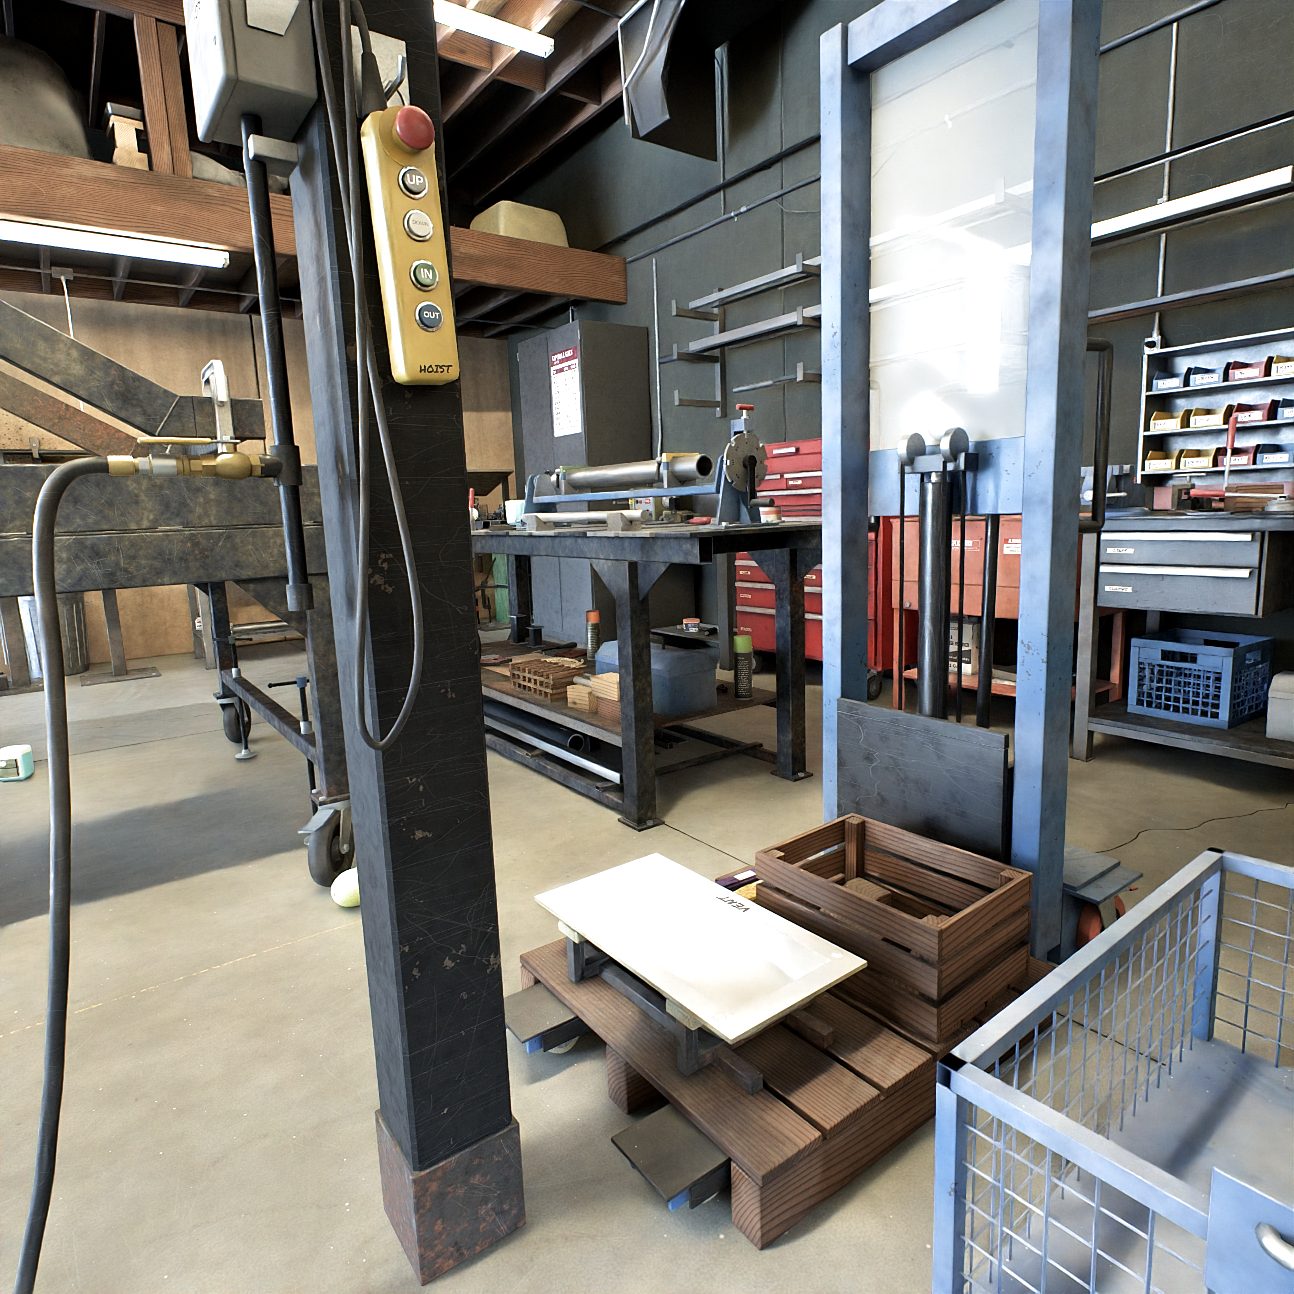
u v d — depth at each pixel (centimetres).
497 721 344.0
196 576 193.8
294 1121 134.4
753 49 473.9
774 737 344.7
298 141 90.4
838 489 184.3
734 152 496.0
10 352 180.4
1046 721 151.8
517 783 298.1
